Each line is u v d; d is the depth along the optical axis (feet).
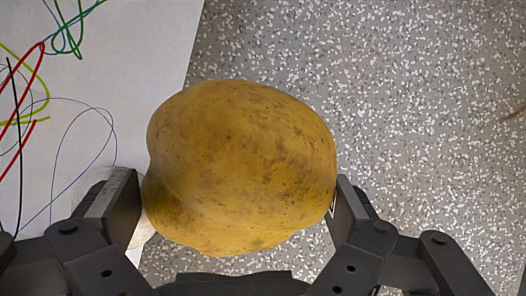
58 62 0.850
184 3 0.863
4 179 0.874
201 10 0.870
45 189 0.888
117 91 0.874
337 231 0.455
